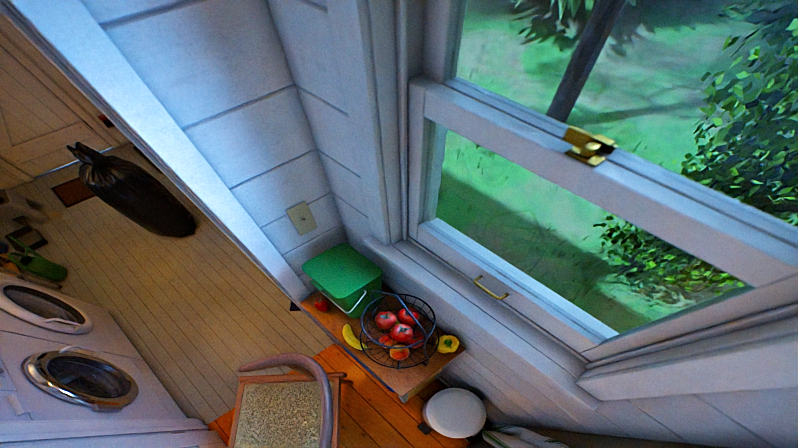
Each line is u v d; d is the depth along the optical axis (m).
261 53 0.487
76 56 0.368
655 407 0.520
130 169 1.900
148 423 1.399
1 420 0.950
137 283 2.204
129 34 0.389
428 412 1.290
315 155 0.699
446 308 0.871
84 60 0.374
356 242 0.998
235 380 1.872
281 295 2.134
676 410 0.486
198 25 0.420
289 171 0.691
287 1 0.414
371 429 1.730
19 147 2.512
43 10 0.330
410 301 1.069
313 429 1.252
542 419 1.021
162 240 2.376
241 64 0.483
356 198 0.738
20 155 2.552
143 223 2.185
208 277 2.214
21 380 1.125
